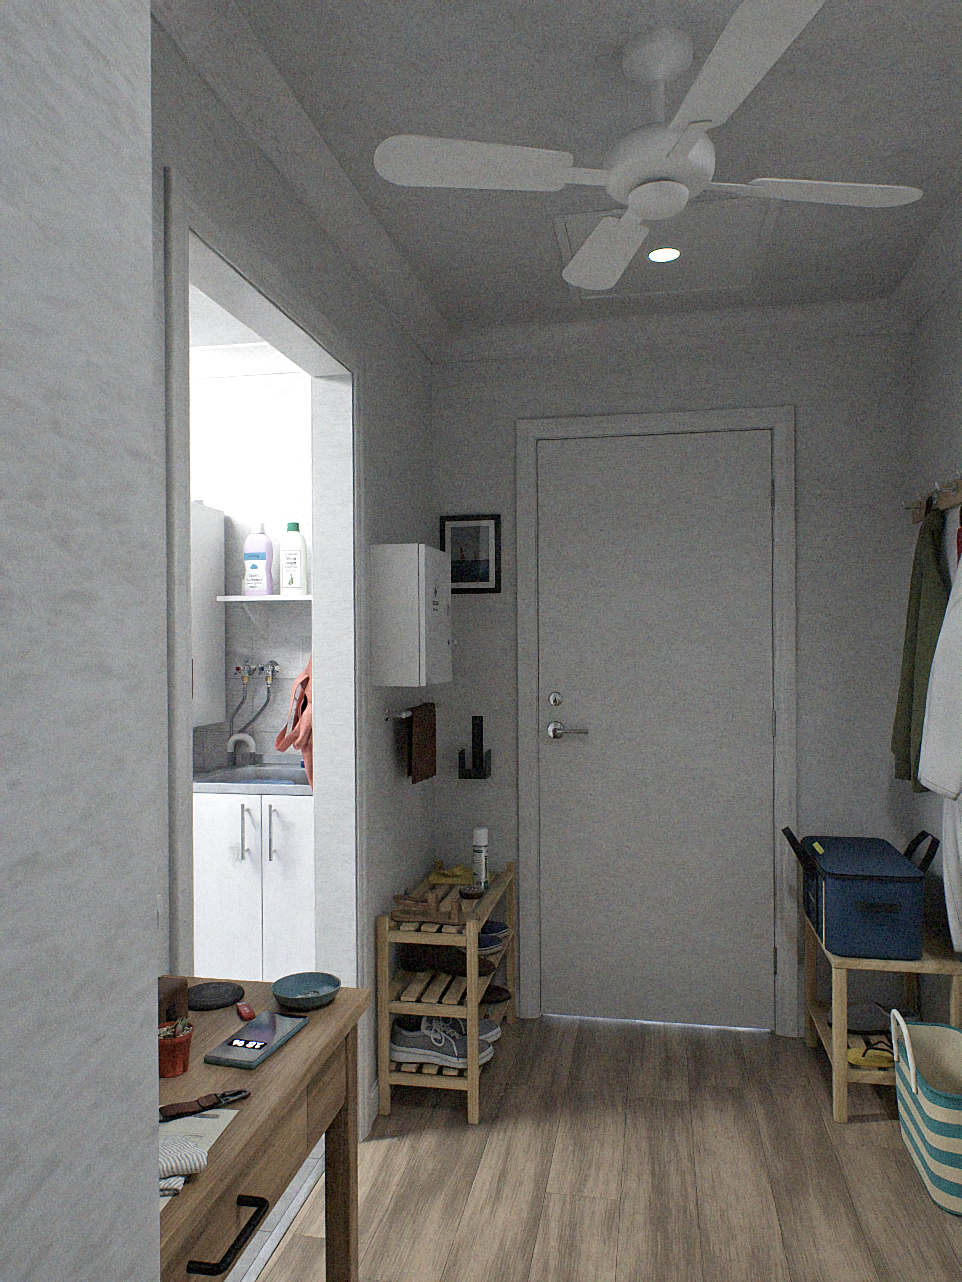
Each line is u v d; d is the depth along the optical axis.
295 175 2.035
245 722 3.472
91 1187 0.382
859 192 1.751
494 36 1.668
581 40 1.681
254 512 3.465
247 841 2.940
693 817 3.168
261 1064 1.170
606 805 3.223
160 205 1.506
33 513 0.349
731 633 3.142
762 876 3.126
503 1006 3.040
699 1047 3.019
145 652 0.424
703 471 3.157
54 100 0.362
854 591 3.067
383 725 2.718
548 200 2.291
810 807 3.096
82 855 0.377
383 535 2.730
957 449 2.570
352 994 1.401
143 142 0.425
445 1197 2.214
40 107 0.354
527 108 1.894
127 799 0.409
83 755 0.378
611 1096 2.698
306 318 2.099
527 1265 1.971
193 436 3.510
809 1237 2.057
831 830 3.084
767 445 3.117
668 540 3.180
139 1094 0.417
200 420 3.504
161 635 1.501
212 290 1.862
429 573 2.627
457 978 2.749
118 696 0.403
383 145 1.595
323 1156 2.390
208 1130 1.011
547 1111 2.615
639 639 3.200
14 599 0.338
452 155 1.625
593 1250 2.018
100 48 0.393
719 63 1.352
